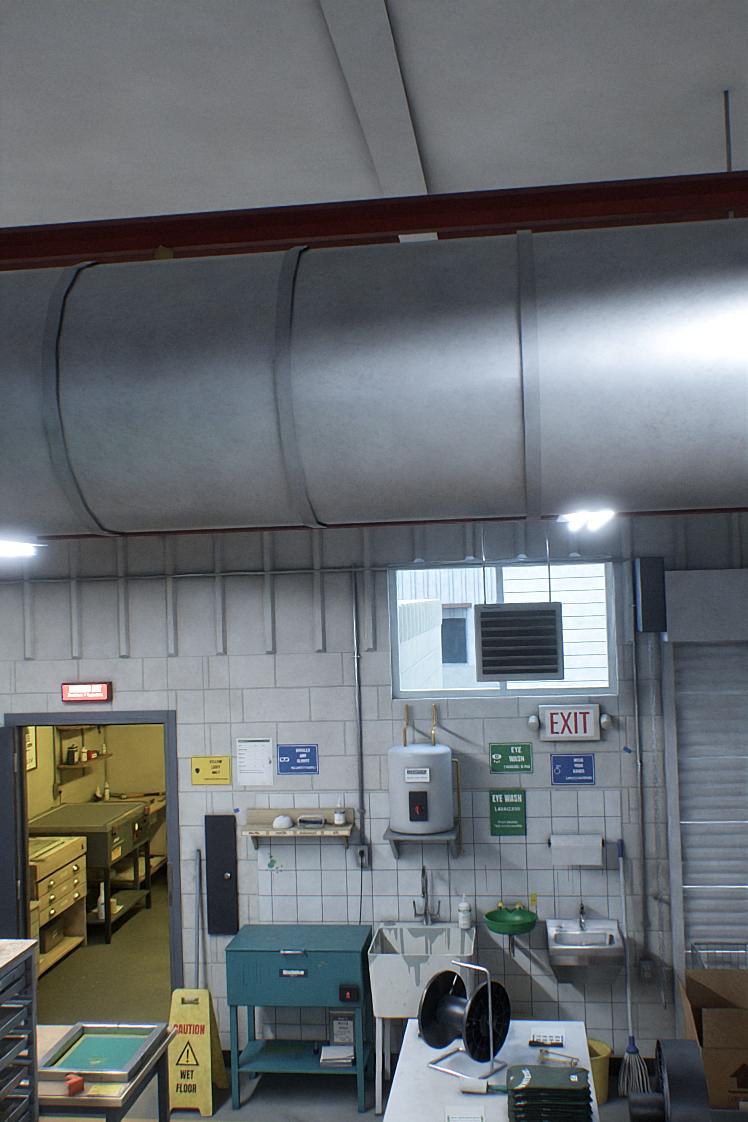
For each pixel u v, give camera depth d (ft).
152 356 2.924
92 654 22.424
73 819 31.357
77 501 3.090
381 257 2.991
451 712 21.492
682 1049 12.159
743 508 18.312
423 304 2.861
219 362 2.901
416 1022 16.099
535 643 18.887
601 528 21.220
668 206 4.074
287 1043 21.175
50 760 33.935
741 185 4.019
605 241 2.918
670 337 2.759
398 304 2.871
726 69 4.722
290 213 4.225
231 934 21.936
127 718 22.265
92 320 2.979
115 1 4.113
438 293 2.869
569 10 4.232
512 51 4.555
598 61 4.639
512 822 21.253
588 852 20.732
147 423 2.945
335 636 21.814
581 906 20.707
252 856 21.918
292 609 21.933
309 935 20.705
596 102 5.069
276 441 2.926
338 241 7.223
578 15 4.268
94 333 2.960
